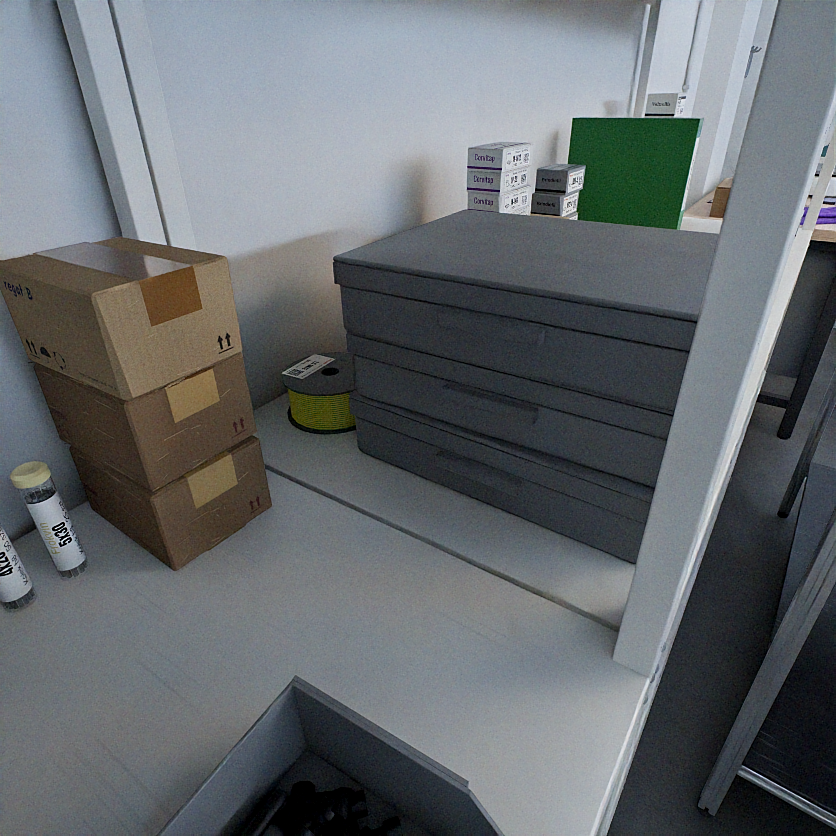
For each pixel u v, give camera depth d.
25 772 0.376
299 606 0.492
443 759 0.378
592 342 0.453
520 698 0.415
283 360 0.845
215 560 0.542
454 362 0.551
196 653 0.453
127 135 0.526
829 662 1.217
